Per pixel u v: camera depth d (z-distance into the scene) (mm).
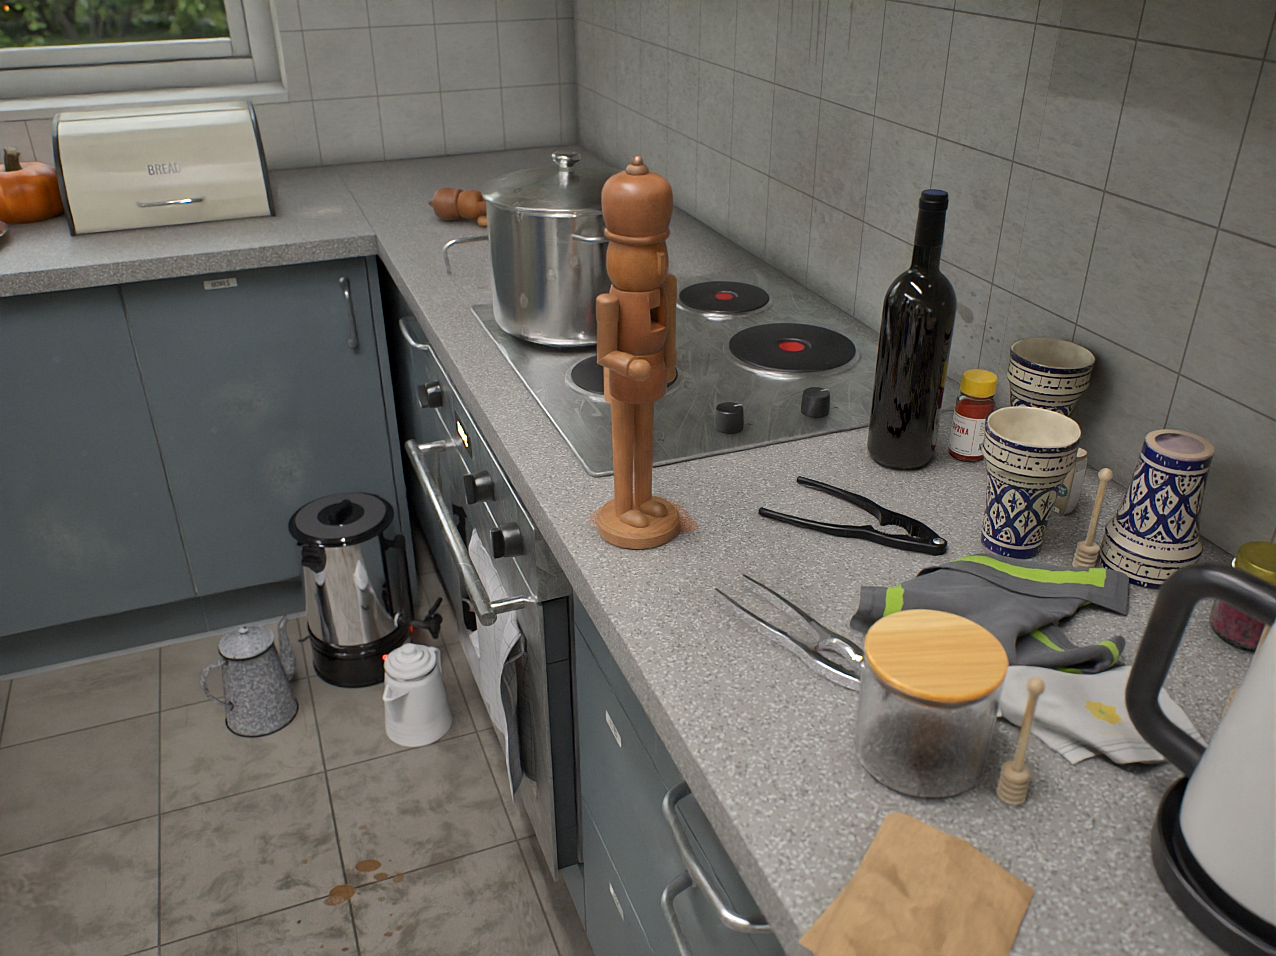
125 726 2172
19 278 1859
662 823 1081
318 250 2022
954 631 791
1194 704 872
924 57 1369
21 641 2276
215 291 2027
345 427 2249
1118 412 1168
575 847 1490
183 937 1737
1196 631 956
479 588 1339
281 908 1785
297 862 1869
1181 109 1022
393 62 2488
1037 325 1263
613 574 1039
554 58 2617
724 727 850
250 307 2064
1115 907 700
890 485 1189
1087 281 1176
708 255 1921
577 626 1273
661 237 941
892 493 1173
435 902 1794
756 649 936
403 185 2374
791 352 1494
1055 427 1044
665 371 1019
